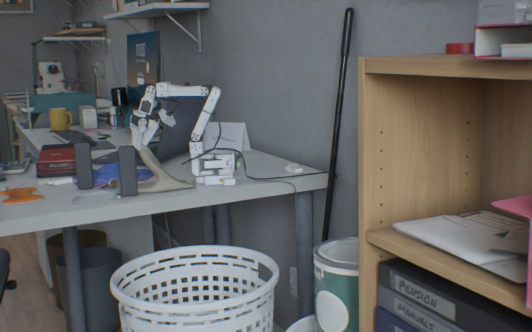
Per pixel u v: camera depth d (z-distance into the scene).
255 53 2.112
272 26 1.978
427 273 1.044
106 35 4.113
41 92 4.456
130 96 2.782
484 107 1.181
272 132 2.062
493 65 0.796
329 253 1.324
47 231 2.830
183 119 1.993
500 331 0.864
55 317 2.615
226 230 2.300
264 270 2.245
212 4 2.406
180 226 3.105
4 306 2.746
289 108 1.937
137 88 2.650
